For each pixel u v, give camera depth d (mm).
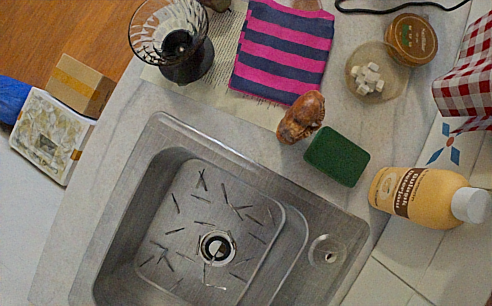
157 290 627
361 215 473
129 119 480
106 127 479
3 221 659
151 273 640
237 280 639
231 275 640
